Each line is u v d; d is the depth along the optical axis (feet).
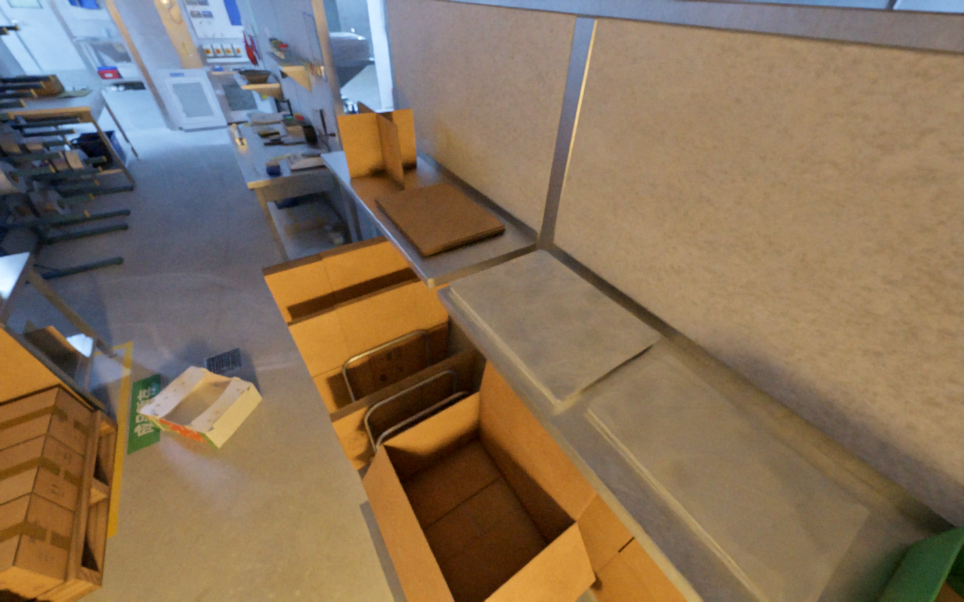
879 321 1.402
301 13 6.732
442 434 4.058
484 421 4.193
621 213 2.241
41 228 9.992
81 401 5.580
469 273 2.806
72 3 20.668
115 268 9.168
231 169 14.206
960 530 1.281
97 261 9.092
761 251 1.662
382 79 21.198
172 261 9.504
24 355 4.911
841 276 1.452
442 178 3.998
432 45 3.381
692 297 2.032
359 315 4.325
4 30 8.405
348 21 18.652
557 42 2.206
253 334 7.698
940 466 1.397
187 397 6.453
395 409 4.606
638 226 2.170
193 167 14.176
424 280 2.668
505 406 3.578
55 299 6.055
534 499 3.691
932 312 1.275
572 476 2.944
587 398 1.891
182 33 15.418
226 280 9.018
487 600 2.624
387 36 4.088
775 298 1.680
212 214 11.468
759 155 1.543
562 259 2.843
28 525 3.945
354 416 4.164
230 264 9.526
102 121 17.885
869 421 1.538
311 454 5.807
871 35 1.176
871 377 1.482
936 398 1.342
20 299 8.160
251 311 8.225
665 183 1.936
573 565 3.000
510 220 3.265
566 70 2.221
